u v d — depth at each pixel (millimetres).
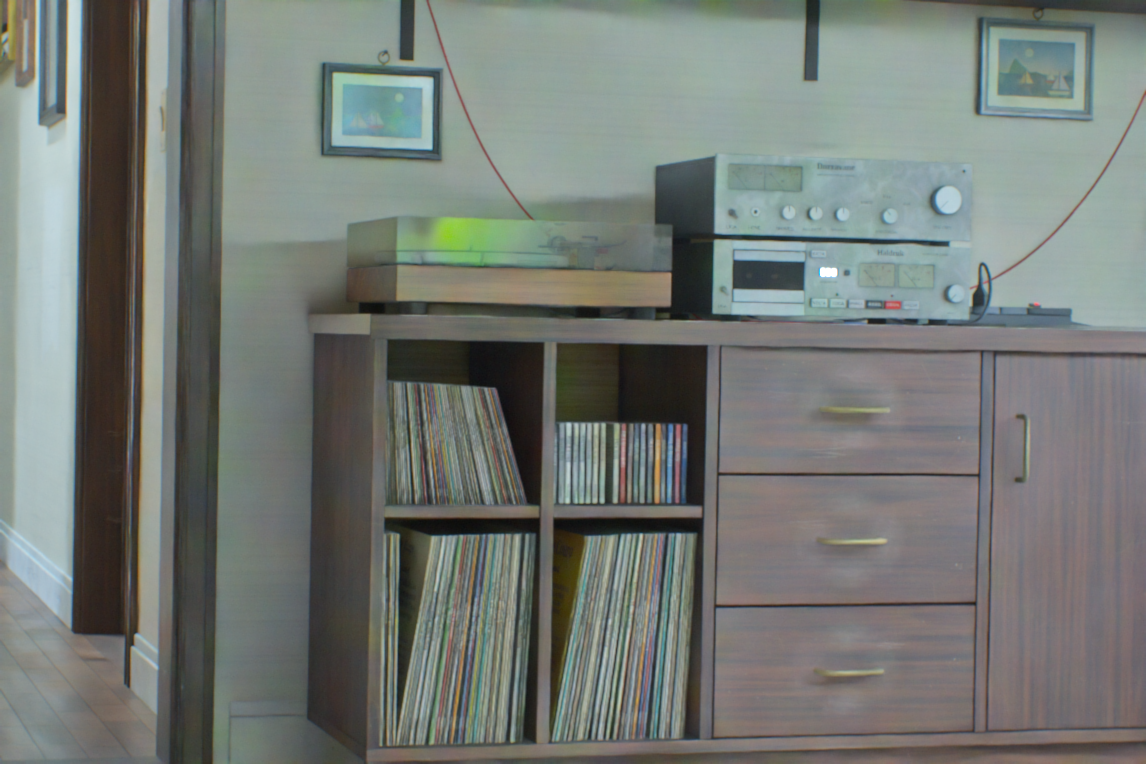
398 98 4368
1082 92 4731
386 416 3939
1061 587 4240
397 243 4380
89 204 6112
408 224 4385
